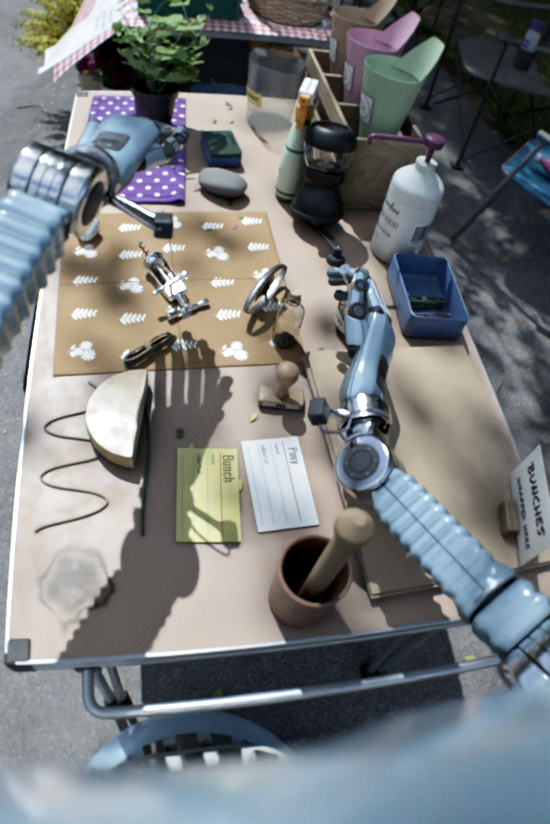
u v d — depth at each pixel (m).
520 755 0.071
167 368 0.801
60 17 2.106
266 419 0.777
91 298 0.856
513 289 2.125
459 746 0.079
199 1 1.510
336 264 0.939
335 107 1.012
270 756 0.097
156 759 0.585
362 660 1.286
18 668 0.571
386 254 0.980
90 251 0.914
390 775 0.072
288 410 0.790
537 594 0.463
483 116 2.993
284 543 0.681
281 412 0.787
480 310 2.024
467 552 0.517
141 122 0.595
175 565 0.647
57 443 0.713
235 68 2.881
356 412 0.645
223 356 0.826
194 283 0.902
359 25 1.018
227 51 3.004
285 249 0.981
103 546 0.647
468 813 0.059
